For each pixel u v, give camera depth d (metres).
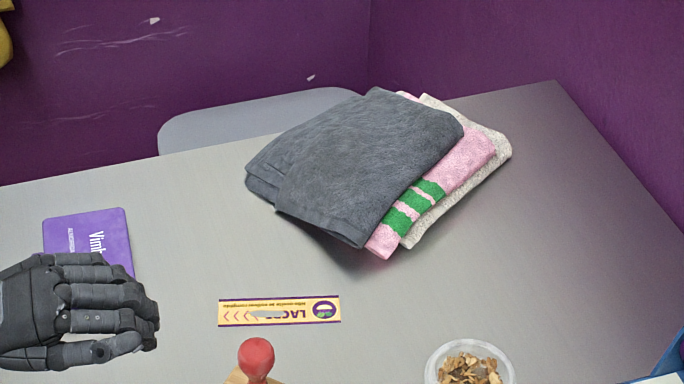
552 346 0.804
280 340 0.801
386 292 0.841
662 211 0.922
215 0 1.539
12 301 0.608
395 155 0.896
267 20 1.594
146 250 0.870
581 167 0.965
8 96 1.531
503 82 1.221
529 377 0.780
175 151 1.481
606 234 0.899
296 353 0.792
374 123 0.929
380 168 0.883
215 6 1.546
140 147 1.680
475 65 1.290
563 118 1.020
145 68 1.579
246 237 0.885
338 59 1.694
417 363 0.788
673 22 0.871
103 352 0.603
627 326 0.821
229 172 0.947
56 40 1.495
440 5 1.360
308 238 0.886
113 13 1.496
